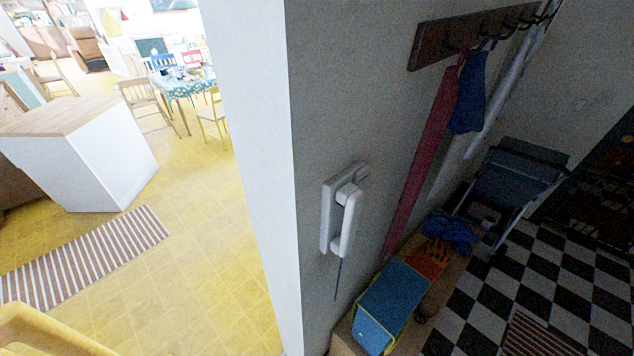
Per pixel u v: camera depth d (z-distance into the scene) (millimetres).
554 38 1673
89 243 2101
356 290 1163
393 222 774
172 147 3367
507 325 1587
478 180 1860
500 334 1546
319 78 298
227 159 3128
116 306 1690
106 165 2207
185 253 2025
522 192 1629
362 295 912
